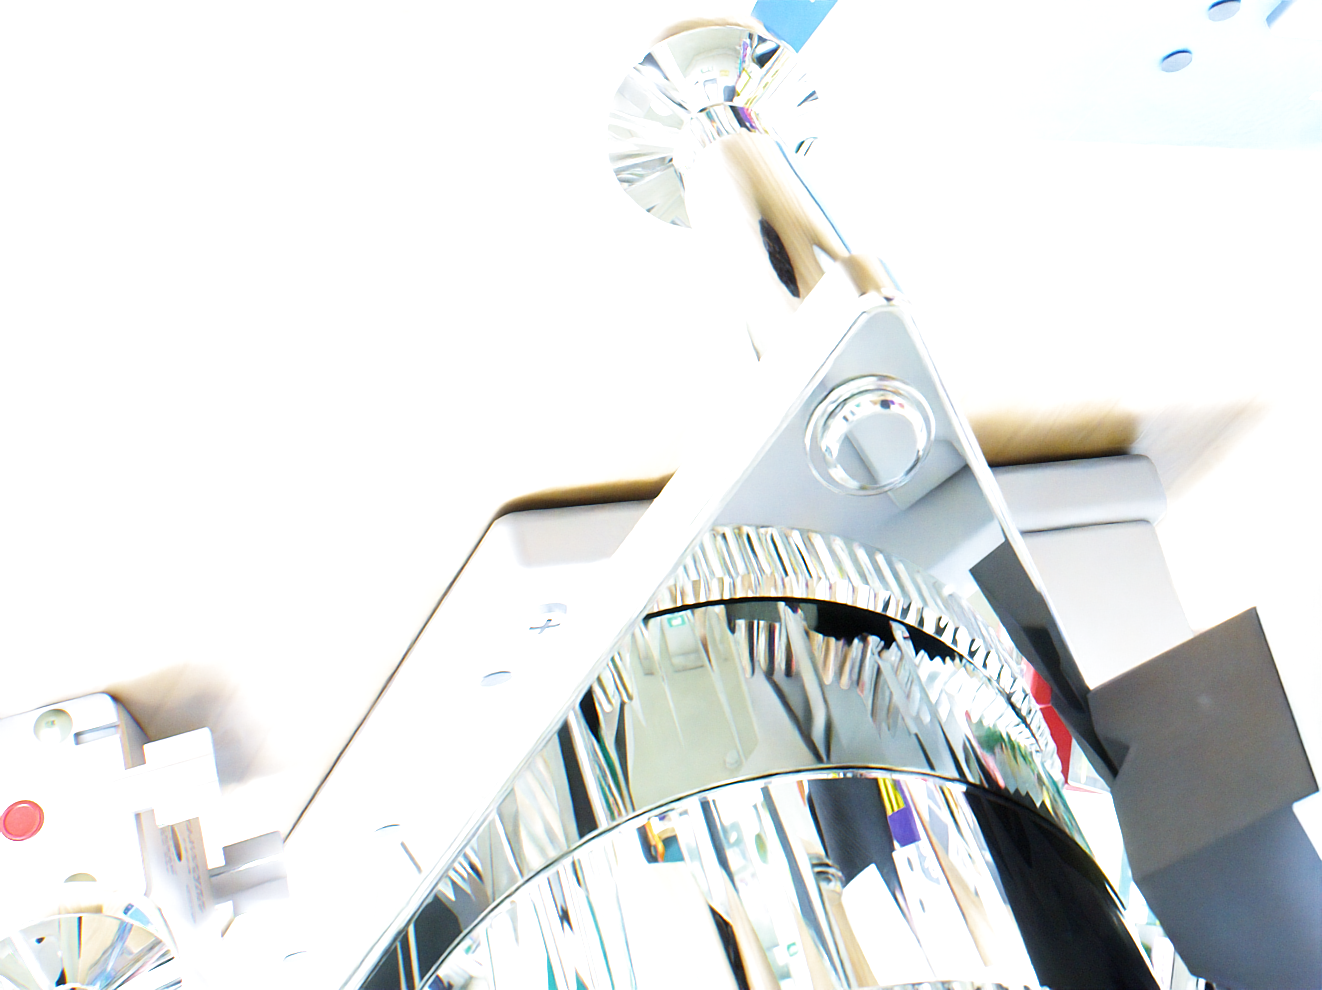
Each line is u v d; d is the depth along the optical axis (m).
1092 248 0.329
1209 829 0.116
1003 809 0.127
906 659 0.123
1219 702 0.123
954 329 0.336
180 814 0.334
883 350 0.116
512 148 0.262
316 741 0.381
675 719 0.120
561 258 0.285
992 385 0.355
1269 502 0.438
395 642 0.360
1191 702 0.124
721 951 0.112
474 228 0.273
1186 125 0.281
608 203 0.278
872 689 0.123
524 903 0.119
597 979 0.113
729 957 0.112
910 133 0.261
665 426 0.330
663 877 0.117
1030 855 0.125
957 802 0.125
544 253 0.282
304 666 0.356
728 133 0.140
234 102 0.239
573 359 0.306
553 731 0.117
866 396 0.115
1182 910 0.117
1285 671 0.123
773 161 0.137
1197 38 0.265
